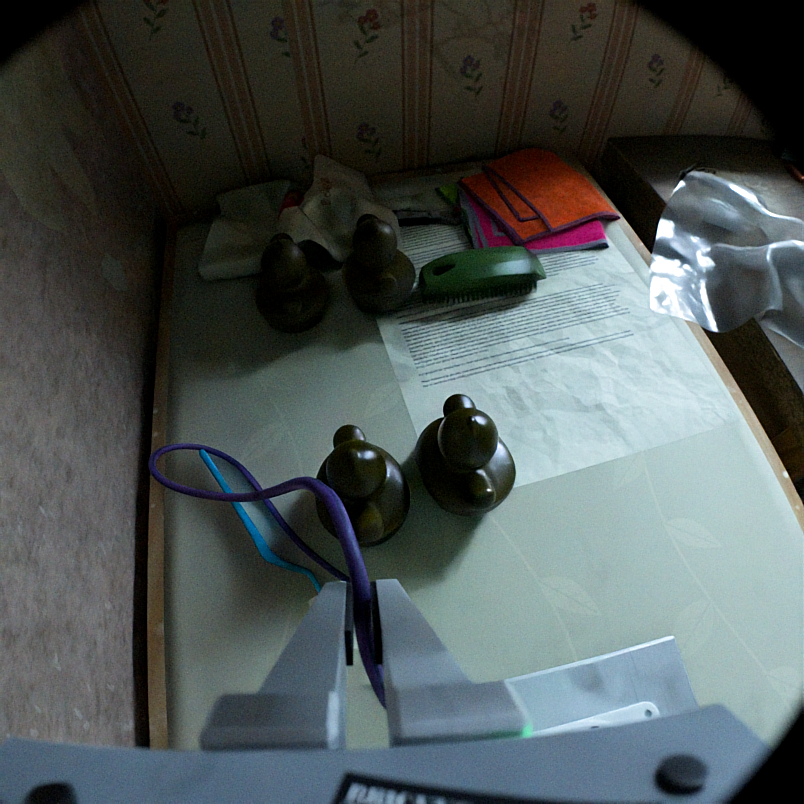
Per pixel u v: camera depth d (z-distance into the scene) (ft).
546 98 1.774
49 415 0.987
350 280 1.436
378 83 1.645
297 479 0.628
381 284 1.367
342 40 1.485
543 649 1.025
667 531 1.121
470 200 1.728
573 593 1.076
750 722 0.888
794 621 0.976
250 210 1.806
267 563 1.173
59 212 1.137
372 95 1.684
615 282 1.517
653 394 1.305
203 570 1.178
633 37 1.533
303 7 1.365
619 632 1.024
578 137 1.954
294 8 1.363
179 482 1.301
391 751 0.183
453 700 0.228
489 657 1.028
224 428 1.372
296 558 1.173
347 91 1.655
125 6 1.229
